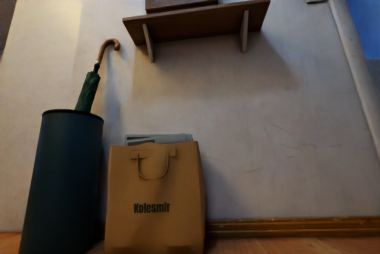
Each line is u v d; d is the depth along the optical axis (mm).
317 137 698
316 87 749
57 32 1149
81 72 901
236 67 813
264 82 780
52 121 588
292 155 691
